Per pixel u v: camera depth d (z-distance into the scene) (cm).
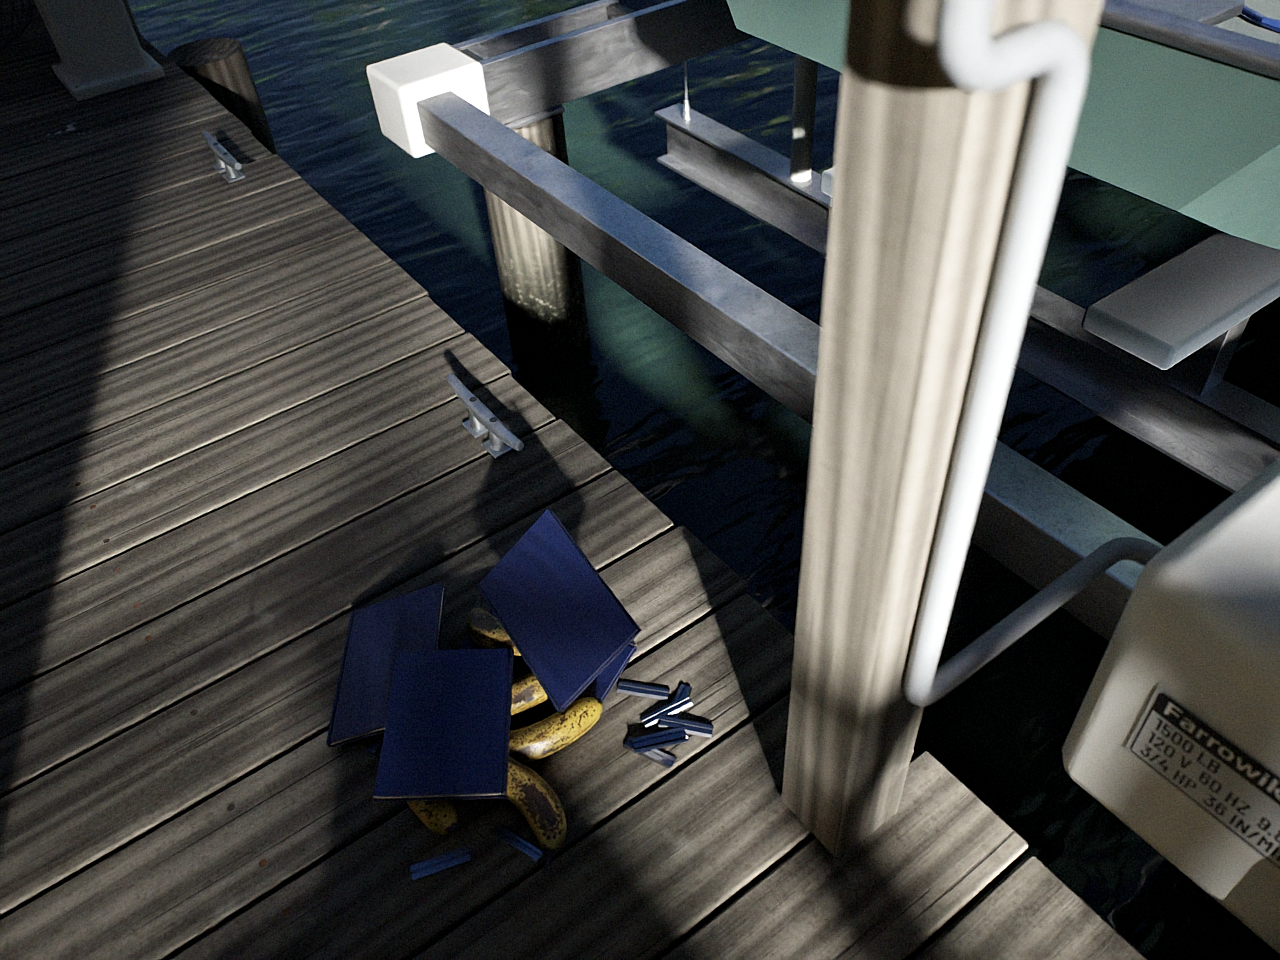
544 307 245.1
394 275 182.9
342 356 165.8
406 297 177.5
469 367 162.0
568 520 136.3
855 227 56.0
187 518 140.4
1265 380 236.2
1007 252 52.5
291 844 104.5
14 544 138.1
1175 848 91.9
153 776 111.1
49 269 190.4
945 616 73.3
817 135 338.5
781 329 137.3
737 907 97.5
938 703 177.6
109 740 115.9
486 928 97.2
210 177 214.6
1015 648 185.2
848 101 52.1
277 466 147.1
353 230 195.7
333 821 106.2
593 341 260.5
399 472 144.9
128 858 104.3
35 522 141.0
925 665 77.4
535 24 217.6
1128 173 108.0
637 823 104.2
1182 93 99.7
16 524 141.2
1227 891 88.9
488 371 161.0
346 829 105.4
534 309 245.6
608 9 227.1
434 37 420.0
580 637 109.1
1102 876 154.1
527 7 440.3
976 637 187.4
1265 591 76.9
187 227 199.5
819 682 85.2
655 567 129.5
